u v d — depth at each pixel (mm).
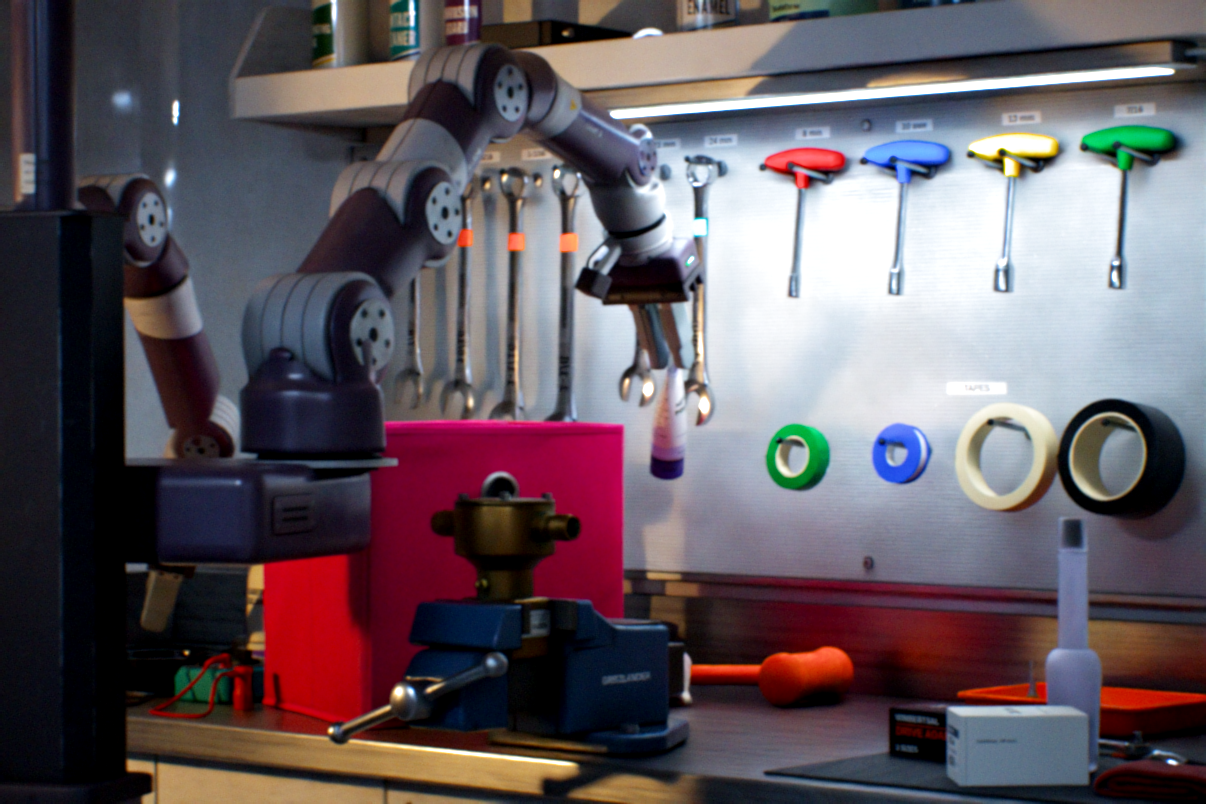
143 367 3884
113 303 2468
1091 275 3006
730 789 2528
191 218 3894
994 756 2436
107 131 3843
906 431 3098
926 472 3136
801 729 2871
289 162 3780
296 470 2530
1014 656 3069
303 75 3467
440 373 3586
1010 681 3073
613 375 3412
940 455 3124
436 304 3617
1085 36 2794
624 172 3023
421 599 2904
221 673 3054
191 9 3893
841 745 2743
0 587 2448
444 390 3518
